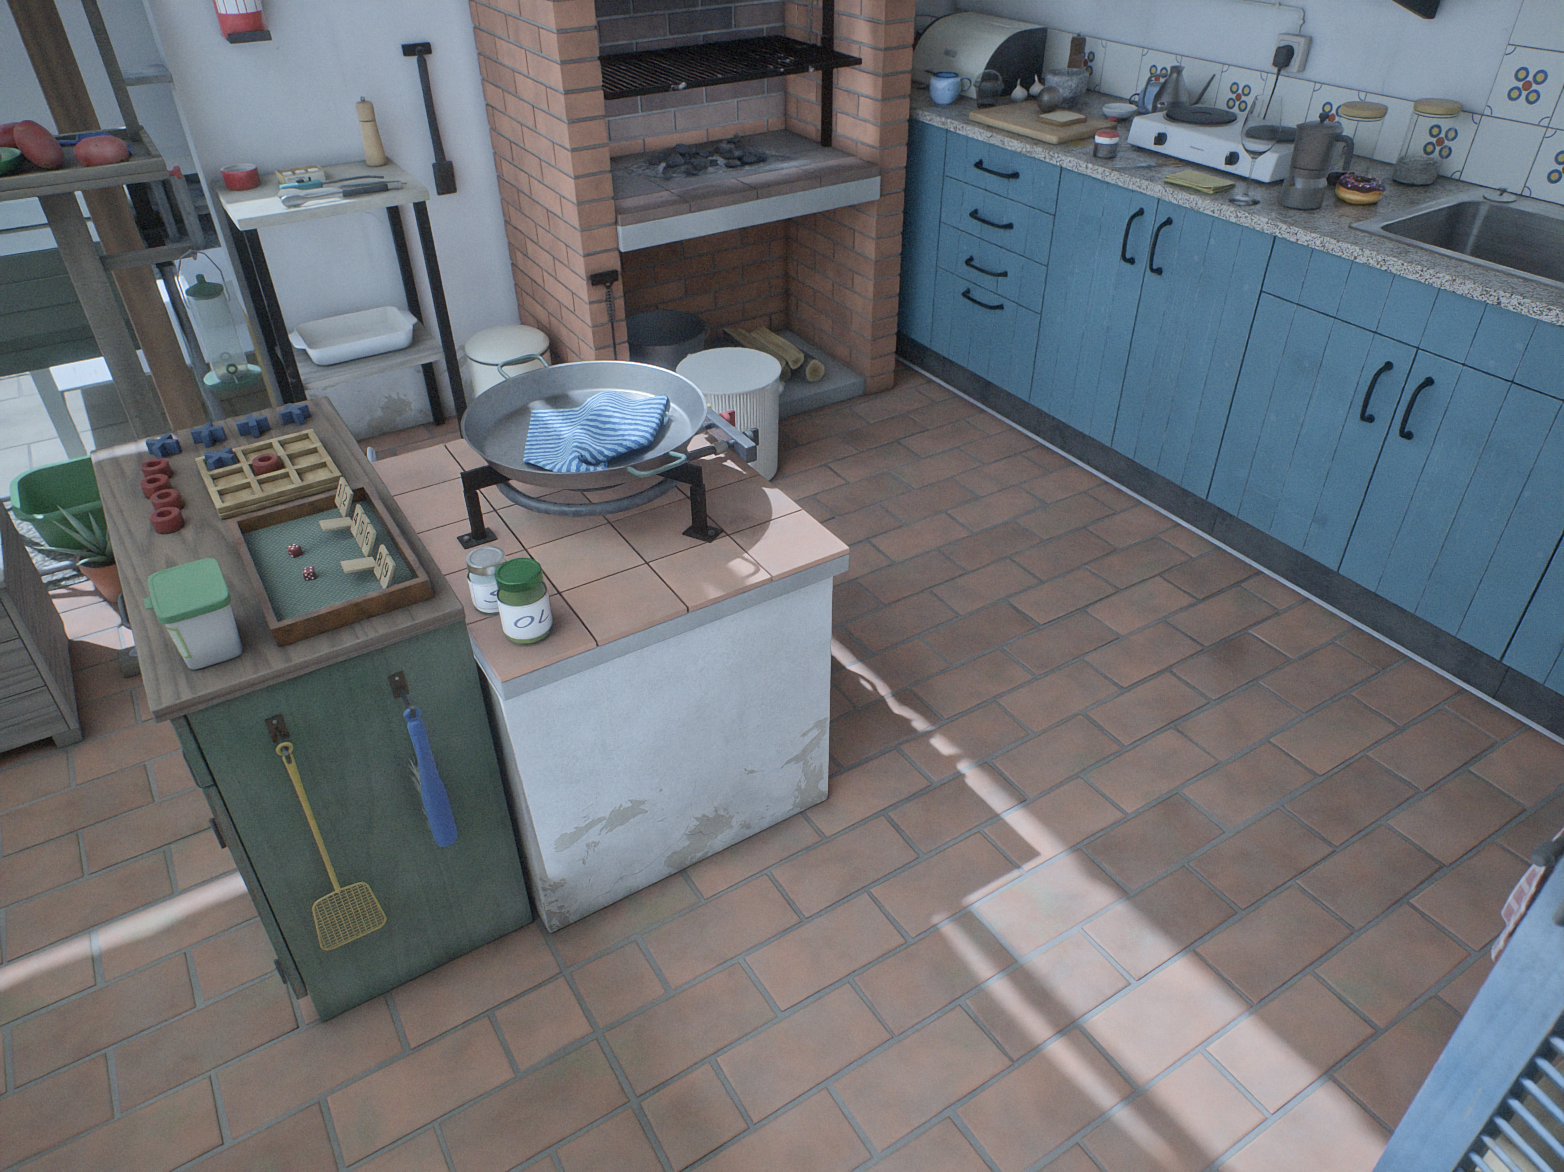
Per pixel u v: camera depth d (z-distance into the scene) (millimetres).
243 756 1534
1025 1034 1844
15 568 2364
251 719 1511
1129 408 3061
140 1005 1906
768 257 3932
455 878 1872
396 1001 1906
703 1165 1674
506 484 1892
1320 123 2450
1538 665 2317
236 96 2922
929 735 2429
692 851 2114
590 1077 1789
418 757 1606
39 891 2107
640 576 1831
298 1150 1701
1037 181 3087
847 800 2273
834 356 3914
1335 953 1973
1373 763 2351
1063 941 1994
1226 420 2796
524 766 1767
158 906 2074
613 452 1855
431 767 1628
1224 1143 1697
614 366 2087
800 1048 1826
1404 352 2346
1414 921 2025
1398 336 2346
